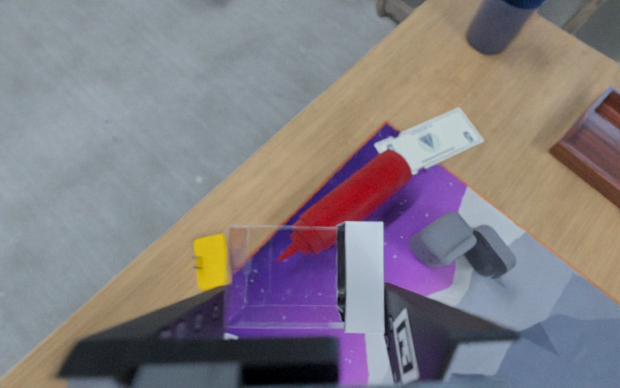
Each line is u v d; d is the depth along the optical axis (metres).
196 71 1.634
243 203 0.450
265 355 0.078
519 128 0.505
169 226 1.367
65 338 0.386
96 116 1.530
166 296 0.406
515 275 0.428
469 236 0.381
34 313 1.238
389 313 0.152
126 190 1.414
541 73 0.543
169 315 0.112
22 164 1.438
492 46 0.531
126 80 1.603
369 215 0.449
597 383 0.389
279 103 1.588
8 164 1.435
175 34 1.708
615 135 0.498
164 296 0.406
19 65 1.611
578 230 0.453
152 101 1.568
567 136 0.468
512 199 0.465
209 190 1.427
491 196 0.466
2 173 1.420
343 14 1.794
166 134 1.511
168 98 1.576
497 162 0.484
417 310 0.112
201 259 0.407
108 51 1.657
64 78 1.594
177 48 1.678
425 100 0.517
